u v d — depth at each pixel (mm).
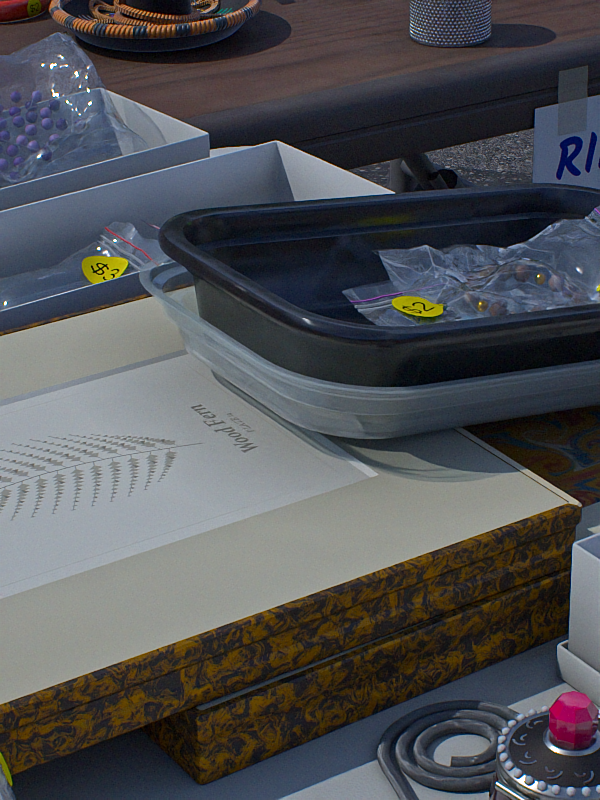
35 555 688
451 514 705
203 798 646
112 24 1412
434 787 647
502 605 701
